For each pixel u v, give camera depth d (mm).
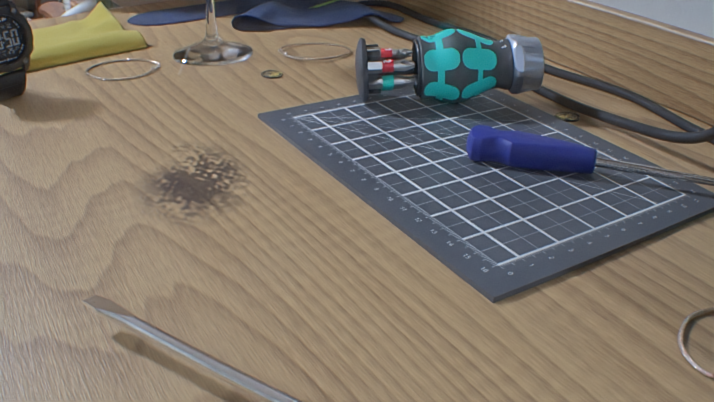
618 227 341
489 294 291
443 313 284
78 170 397
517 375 251
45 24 719
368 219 351
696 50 472
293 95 512
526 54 467
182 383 244
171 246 326
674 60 491
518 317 281
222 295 292
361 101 493
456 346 265
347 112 473
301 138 433
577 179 388
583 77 545
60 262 311
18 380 241
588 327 275
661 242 334
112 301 266
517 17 624
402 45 636
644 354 260
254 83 535
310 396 240
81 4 1331
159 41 646
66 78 550
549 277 304
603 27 541
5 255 315
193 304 286
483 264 311
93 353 256
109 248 323
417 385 246
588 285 302
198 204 362
